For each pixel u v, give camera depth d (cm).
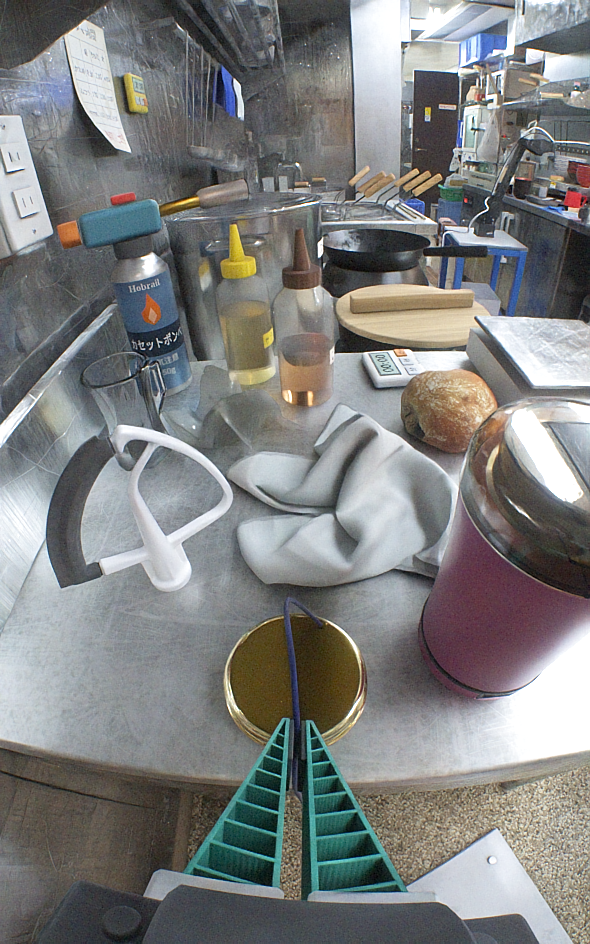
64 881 31.8
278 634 25.0
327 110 185.5
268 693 22.2
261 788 10.6
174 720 22.8
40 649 26.6
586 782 68.5
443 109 421.7
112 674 25.2
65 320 44.3
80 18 24.7
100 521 35.8
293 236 58.2
